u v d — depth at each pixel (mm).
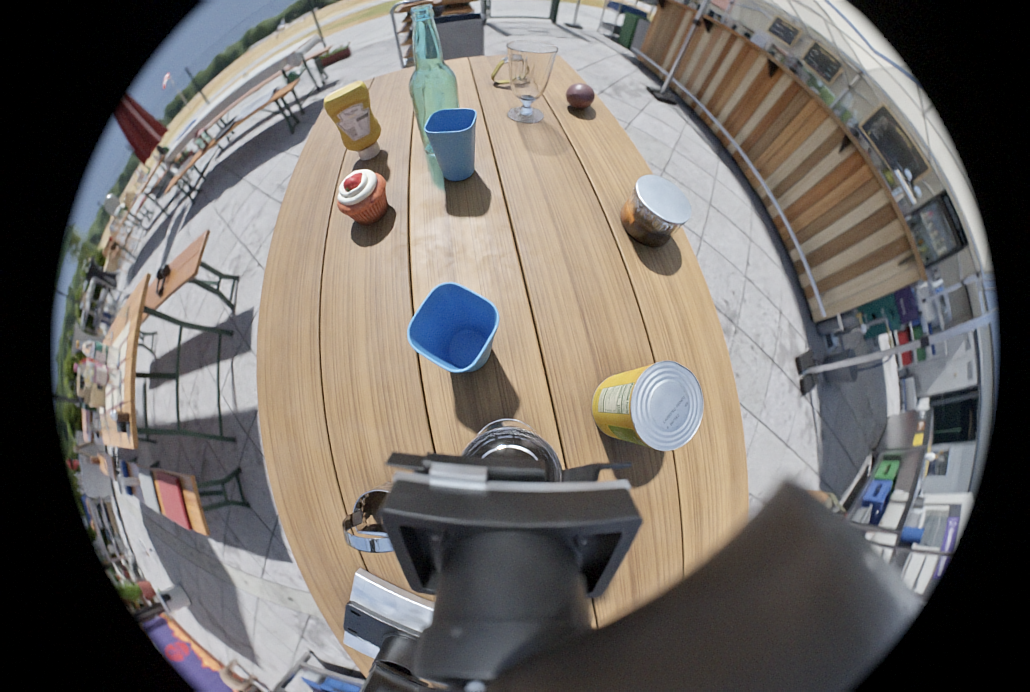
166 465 688
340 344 290
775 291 1339
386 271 313
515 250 331
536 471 105
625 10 1618
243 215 1174
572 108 416
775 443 1122
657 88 1736
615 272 336
